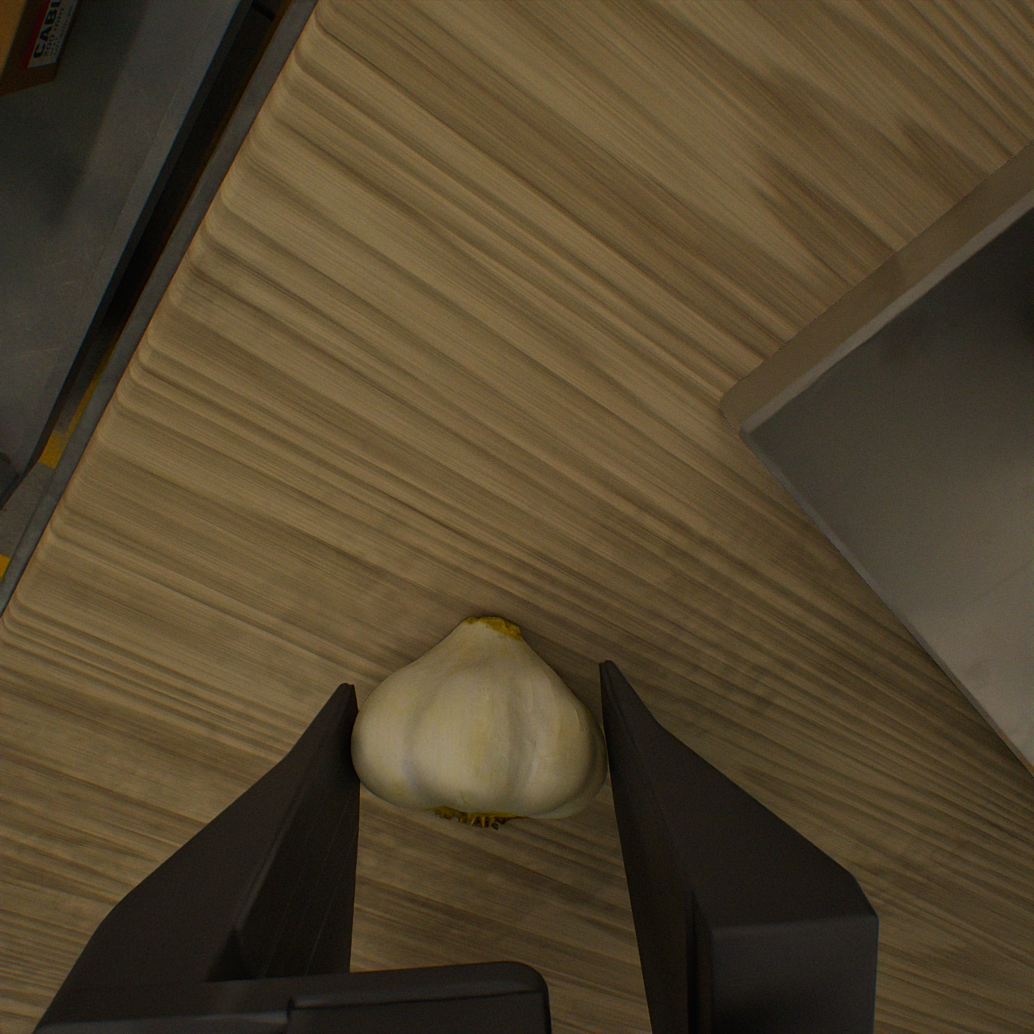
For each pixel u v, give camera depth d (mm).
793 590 184
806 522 175
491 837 220
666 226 140
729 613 186
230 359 147
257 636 179
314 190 133
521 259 142
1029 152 134
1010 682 184
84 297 732
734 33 126
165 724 190
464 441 159
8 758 192
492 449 160
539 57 126
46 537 163
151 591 171
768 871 110
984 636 176
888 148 136
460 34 123
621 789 156
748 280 146
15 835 206
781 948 102
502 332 148
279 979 100
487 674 156
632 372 154
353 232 137
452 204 136
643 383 155
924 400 145
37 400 837
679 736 206
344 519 166
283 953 124
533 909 238
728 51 127
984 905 257
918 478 154
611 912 242
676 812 124
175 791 202
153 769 197
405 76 126
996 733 215
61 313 793
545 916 240
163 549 166
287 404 152
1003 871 248
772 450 148
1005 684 184
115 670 181
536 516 169
